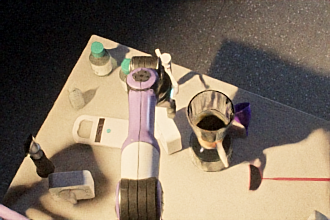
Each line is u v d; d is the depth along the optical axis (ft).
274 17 8.457
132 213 3.309
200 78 5.248
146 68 3.834
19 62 8.413
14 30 8.593
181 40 8.404
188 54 8.324
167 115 4.569
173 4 8.608
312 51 8.248
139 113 3.635
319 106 7.968
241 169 4.950
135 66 3.887
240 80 8.153
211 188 4.908
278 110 5.111
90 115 5.180
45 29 8.573
